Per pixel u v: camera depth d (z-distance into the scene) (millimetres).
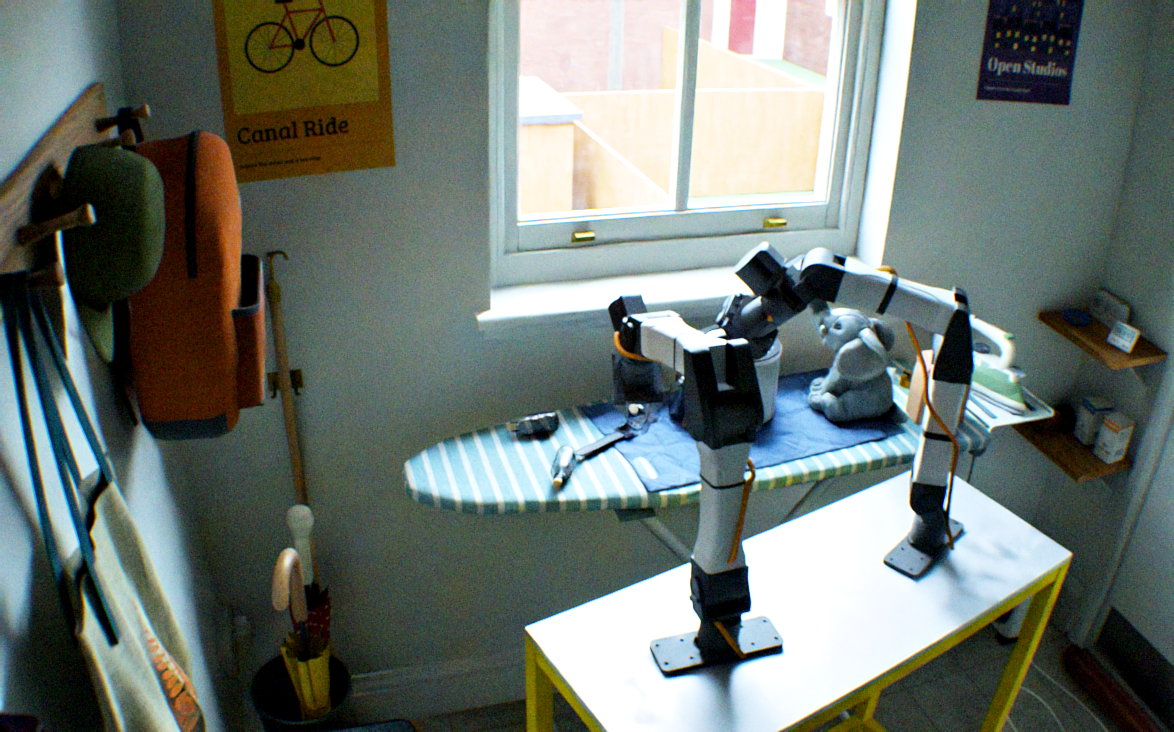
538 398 2037
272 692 1922
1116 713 2268
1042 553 1613
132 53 1475
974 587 1536
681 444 1866
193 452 1854
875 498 1765
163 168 1189
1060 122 2110
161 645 914
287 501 1972
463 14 1622
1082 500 2551
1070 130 2130
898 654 1400
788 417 1966
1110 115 2147
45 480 880
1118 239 2310
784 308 1489
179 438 1313
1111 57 2067
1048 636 2622
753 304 1546
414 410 1962
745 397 1277
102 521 860
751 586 1543
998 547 1631
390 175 1721
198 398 1278
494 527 2163
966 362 1420
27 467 826
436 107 1687
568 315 1920
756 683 1351
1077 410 2543
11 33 845
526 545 2214
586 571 2307
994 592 1523
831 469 1816
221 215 1208
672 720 1287
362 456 1976
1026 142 2107
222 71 1538
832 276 1440
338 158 1670
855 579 1558
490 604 2268
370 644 2220
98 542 834
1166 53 2034
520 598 2286
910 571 1560
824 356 2216
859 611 1488
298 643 1753
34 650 756
